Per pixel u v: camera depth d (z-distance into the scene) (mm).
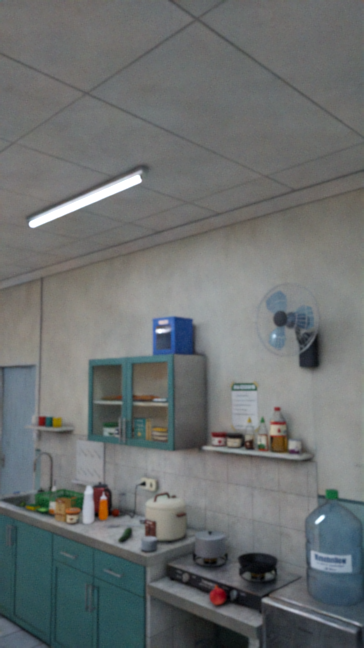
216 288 3623
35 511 4146
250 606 2643
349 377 2879
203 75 1956
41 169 2803
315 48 1803
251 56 1846
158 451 3897
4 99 2110
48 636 3686
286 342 3185
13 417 5722
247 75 1958
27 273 5405
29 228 3867
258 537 3211
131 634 3095
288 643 2347
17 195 3187
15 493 4781
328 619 2247
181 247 3902
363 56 1849
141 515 3974
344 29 1707
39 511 4083
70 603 3546
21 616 3975
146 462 3981
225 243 3597
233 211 3489
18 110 2196
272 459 3184
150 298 4105
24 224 3769
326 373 2979
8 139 2456
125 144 2517
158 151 2596
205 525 3518
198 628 3277
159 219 3678
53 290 5136
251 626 2493
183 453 3714
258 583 2761
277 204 3284
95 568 3372
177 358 3439
